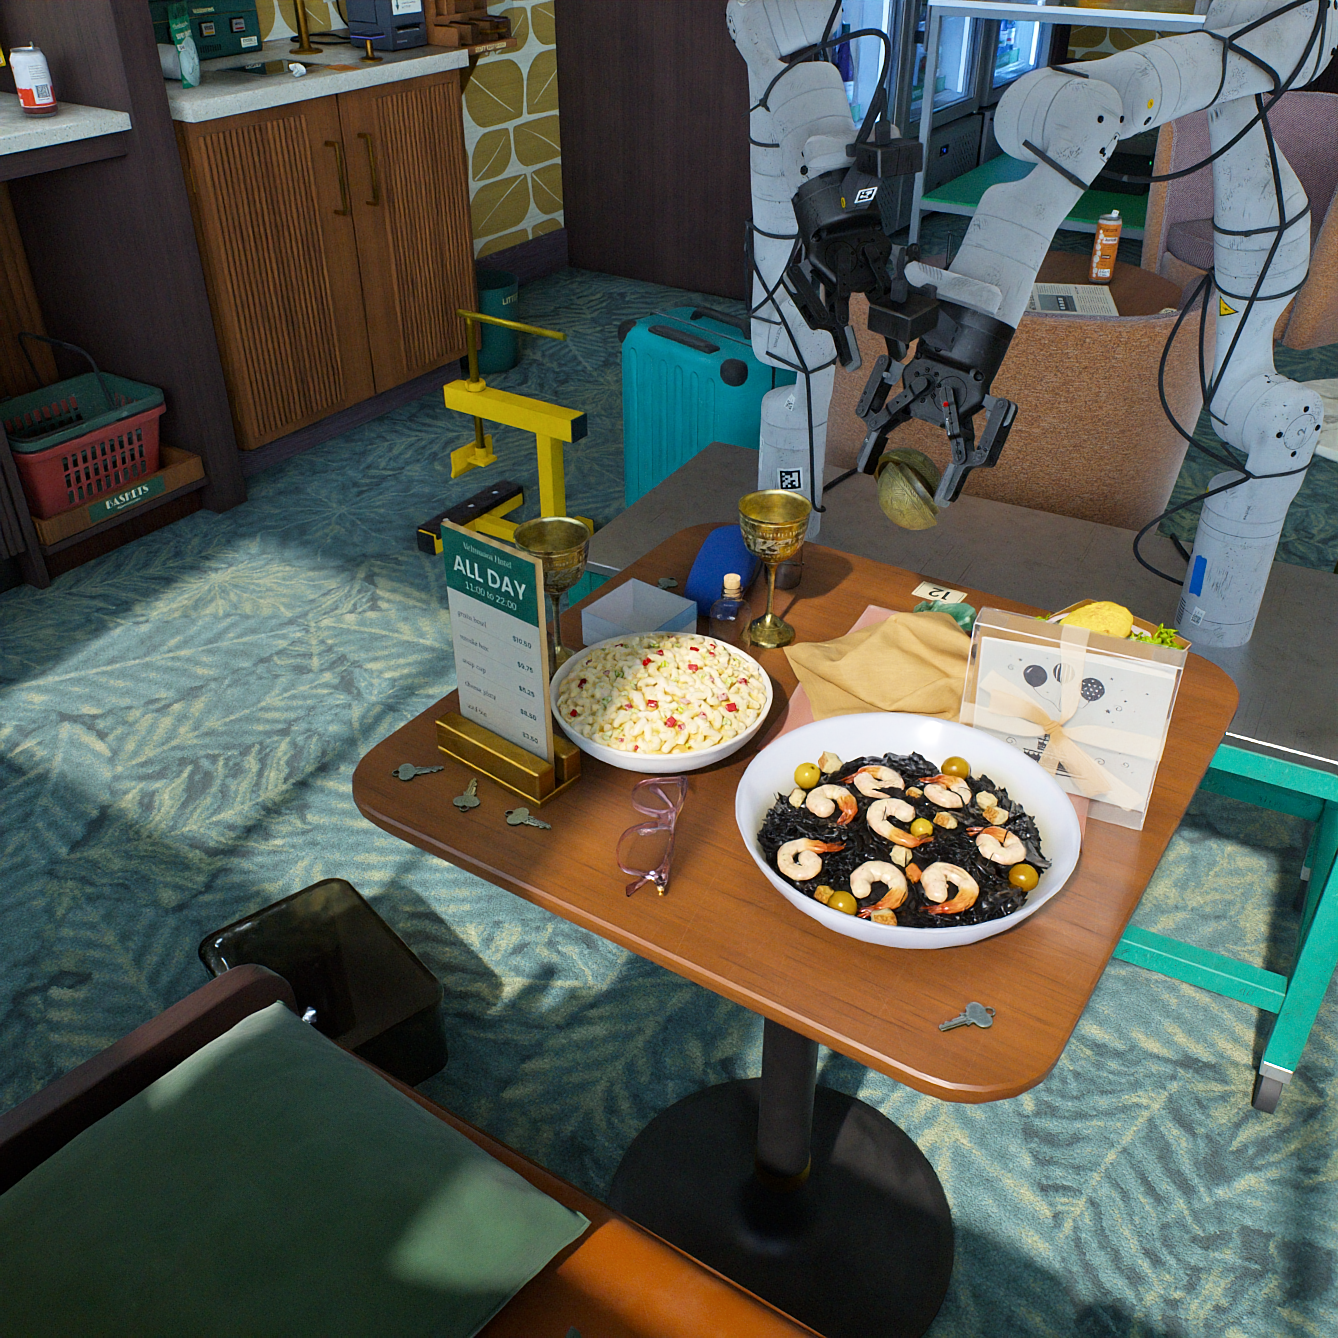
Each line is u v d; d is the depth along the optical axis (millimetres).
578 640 1293
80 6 2620
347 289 3342
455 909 2031
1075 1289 1508
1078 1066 1774
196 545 3044
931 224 5391
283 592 2859
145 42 2653
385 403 3697
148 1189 973
